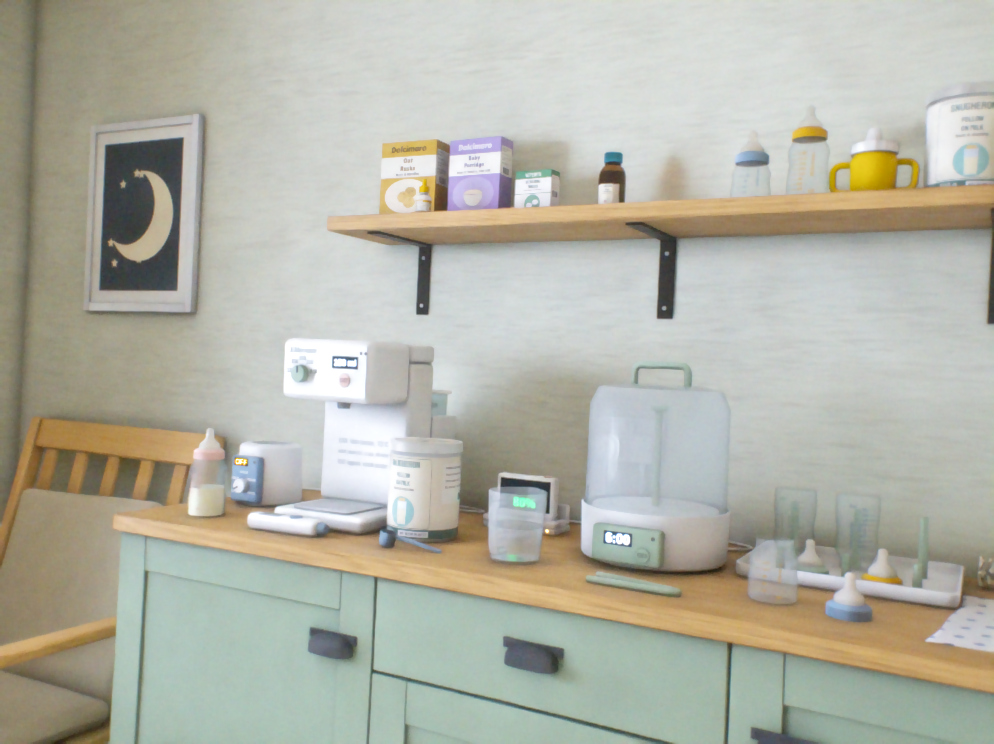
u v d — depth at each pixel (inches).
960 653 41.91
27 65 104.56
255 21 89.74
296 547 58.73
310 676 59.24
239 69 90.62
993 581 57.92
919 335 61.21
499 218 66.58
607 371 71.58
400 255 81.10
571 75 73.61
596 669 49.70
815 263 64.42
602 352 71.82
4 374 103.49
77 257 101.37
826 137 59.47
